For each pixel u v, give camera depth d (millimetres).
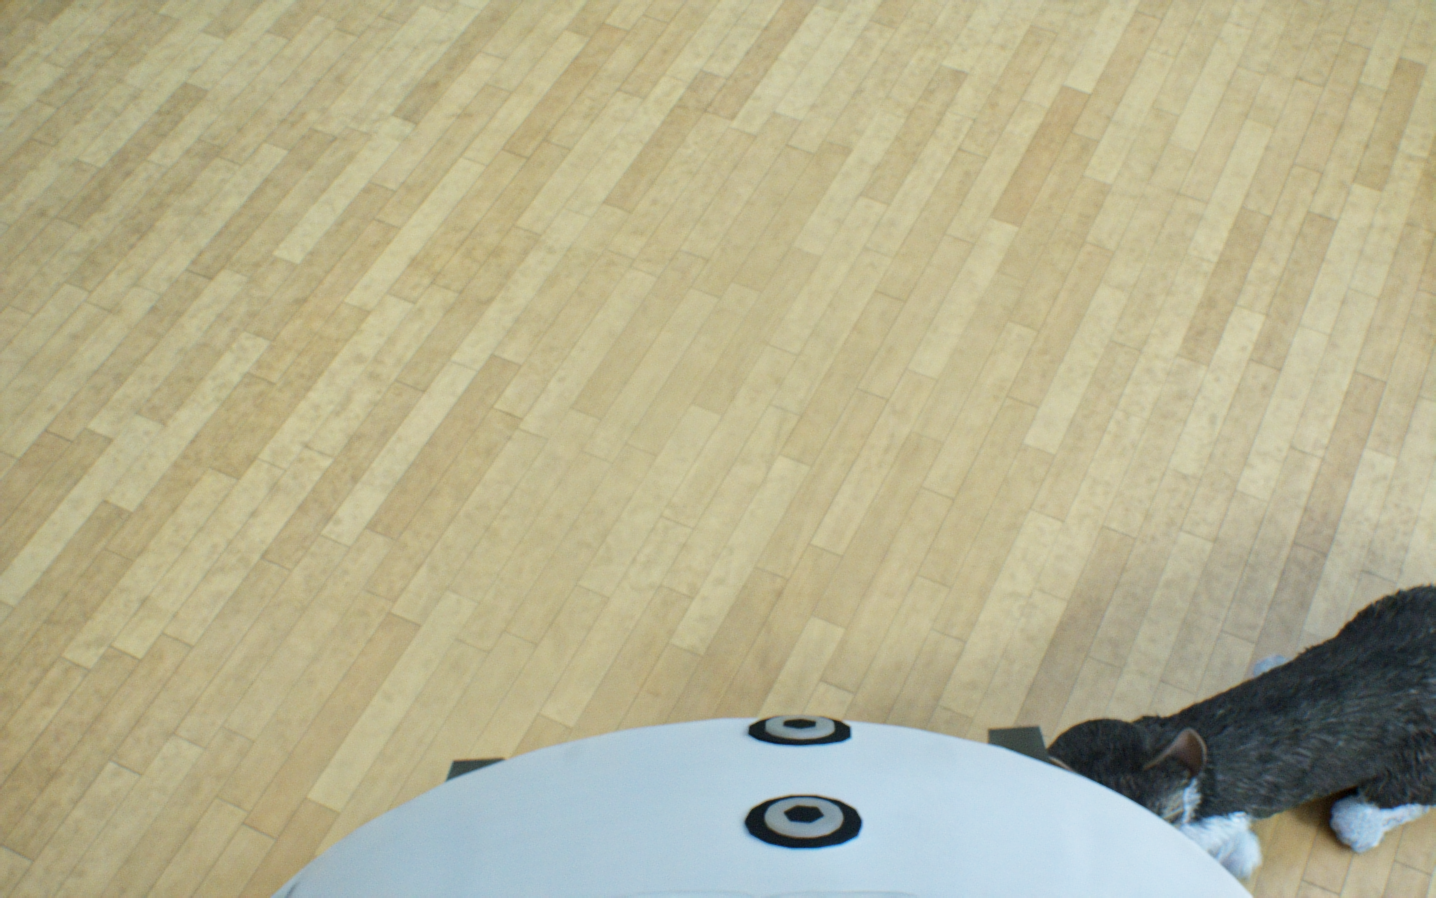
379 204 1443
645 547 1261
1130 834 120
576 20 1576
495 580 1242
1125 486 1302
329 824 1134
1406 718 1107
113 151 1471
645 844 110
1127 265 1426
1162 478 1307
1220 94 1545
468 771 159
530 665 1205
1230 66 1566
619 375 1349
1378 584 1258
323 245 1416
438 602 1231
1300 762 1097
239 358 1349
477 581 1241
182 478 1284
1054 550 1268
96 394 1326
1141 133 1513
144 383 1333
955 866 108
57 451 1295
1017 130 1511
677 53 1555
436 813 122
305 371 1343
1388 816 1136
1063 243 1438
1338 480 1310
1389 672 1108
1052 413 1339
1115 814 123
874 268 1417
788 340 1372
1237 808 1098
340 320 1372
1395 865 1135
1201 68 1563
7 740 1160
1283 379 1363
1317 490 1304
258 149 1476
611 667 1205
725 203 1453
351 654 1205
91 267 1398
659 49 1557
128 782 1146
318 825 1133
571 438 1314
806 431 1323
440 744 1169
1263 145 1510
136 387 1331
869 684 1203
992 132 1509
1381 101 1547
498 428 1317
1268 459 1319
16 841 1120
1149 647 1225
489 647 1212
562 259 1414
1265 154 1504
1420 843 1144
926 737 127
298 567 1244
